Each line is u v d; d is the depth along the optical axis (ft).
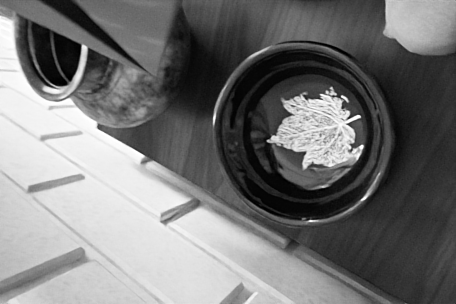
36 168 1.223
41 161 1.278
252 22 0.954
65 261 0.866
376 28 0.785
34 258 0.826
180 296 0.835
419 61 0.749
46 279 0.814
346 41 0.826
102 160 1.402
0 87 1.953
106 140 1.622
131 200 1.205
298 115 0.888
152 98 0.881
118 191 1.237
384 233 0.852
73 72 1.124
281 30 0.912
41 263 0.817
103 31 0.209
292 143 0.911
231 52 1.008
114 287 0.809
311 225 0.752
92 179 1.298
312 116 0.868
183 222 1.137
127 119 0.934
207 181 1.142
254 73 0.821
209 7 1.023
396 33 0.633
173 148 1.202
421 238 0.807
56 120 1.676
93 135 1.664
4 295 0.747
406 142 0.790
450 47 0.599
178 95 1.148
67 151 1.399
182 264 0.944
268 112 0.924
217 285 0.901
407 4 0.581
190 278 0.901
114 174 1.317
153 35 0.172
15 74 2.242
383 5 0.769
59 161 1.312
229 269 1.008
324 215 0.746
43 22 0.197
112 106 0.910
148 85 0.856
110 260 0.912
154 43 0.185
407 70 0.765
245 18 0.964
